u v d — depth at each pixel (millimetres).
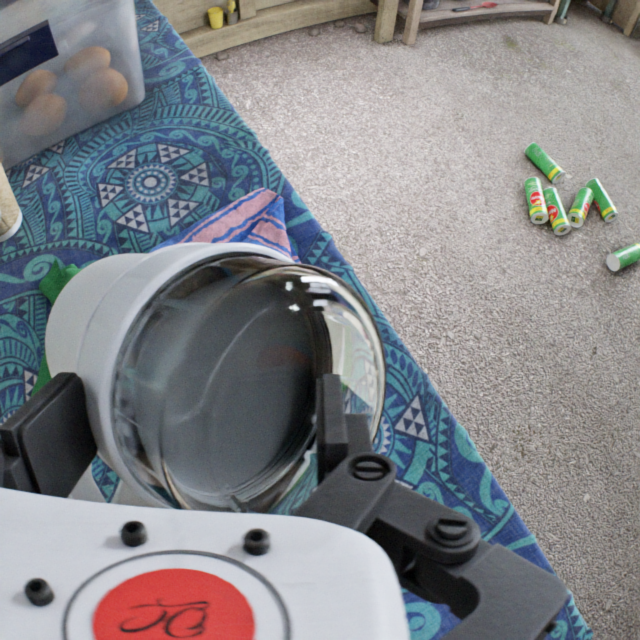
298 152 1678
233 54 1948
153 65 628
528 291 1474
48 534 60
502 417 1286
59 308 190
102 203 508
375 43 2040
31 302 449
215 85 609
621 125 1946
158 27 683
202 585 54
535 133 1827
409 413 423
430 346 1368
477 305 1439
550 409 1302
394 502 92
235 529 67
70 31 628
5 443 99
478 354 1368
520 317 1430
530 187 1607
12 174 528
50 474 112
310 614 51
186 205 511
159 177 528
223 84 1843
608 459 1238
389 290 1444
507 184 1675
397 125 1772
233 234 476
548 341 1399
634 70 2268
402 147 1719
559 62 2140
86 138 556
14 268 466
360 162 1671
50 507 68
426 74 1948
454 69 1987
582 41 2322
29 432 104
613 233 1617
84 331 146
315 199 1584
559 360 1373
